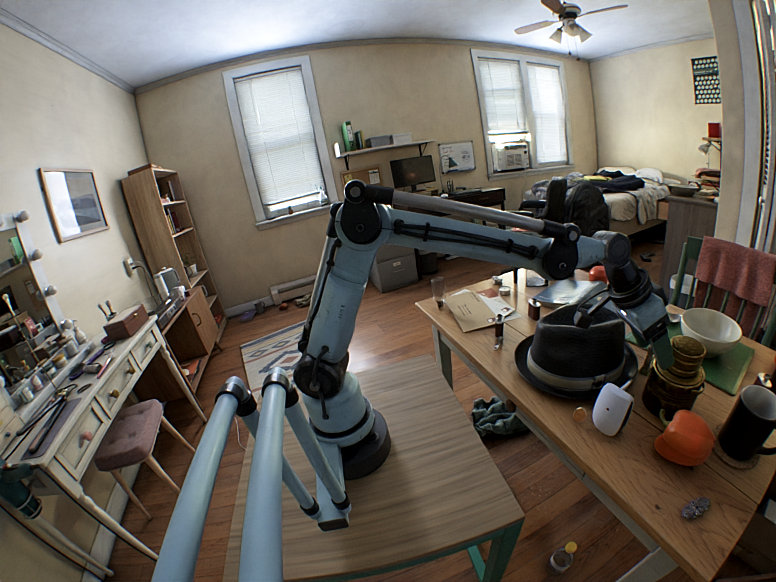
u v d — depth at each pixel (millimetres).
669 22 1692
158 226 2003
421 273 3121
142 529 895
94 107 1430
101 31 1048
